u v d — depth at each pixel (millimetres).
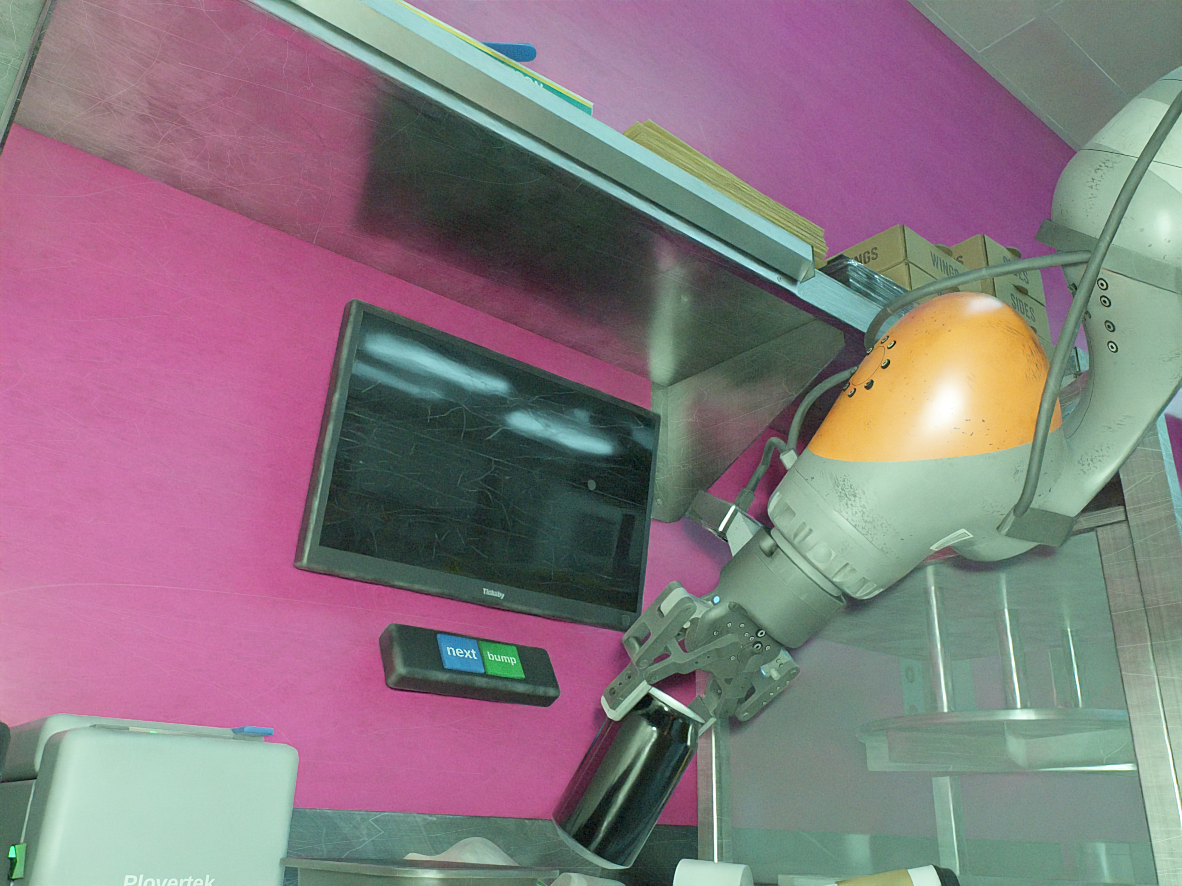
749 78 1752
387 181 960
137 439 891
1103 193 554
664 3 1644
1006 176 2402
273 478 964
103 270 914
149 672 843
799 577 635
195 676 866
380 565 935
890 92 2111
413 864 632
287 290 1033
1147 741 753
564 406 1103
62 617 812
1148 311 558
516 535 1038
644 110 1524
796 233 1065
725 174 1011
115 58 817
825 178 1828
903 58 2204
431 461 986
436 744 998
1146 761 749
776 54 1839
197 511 908
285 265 1039
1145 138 544
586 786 668
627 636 661
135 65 824
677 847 1130
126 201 946
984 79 2487
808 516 626
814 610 641
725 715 707
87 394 874
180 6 763
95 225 921
